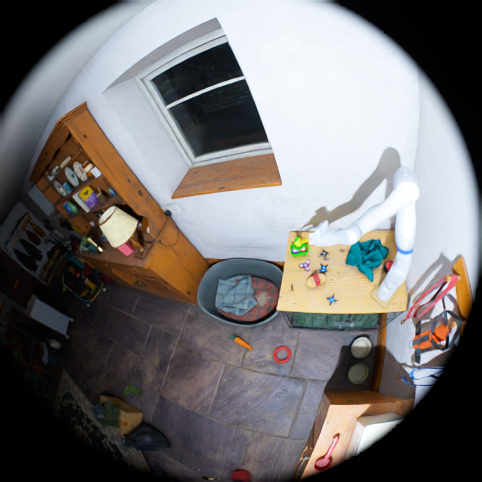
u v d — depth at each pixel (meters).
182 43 0.708
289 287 1.121
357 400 0.575
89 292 2.880
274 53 0.531
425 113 0.391
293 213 1.245
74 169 1.379
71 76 0.622
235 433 1.032
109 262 1.670
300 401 1.071
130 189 1.295
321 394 1.040
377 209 0.522
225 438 1.015
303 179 1.012
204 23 0.477
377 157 0.731
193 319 1.923
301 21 0.373
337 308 0.919
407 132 0.548
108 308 2.492
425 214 0.593
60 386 1.750
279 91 0.670
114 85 0.852
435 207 0.492
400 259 0.615
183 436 1.095
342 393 0.853
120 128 1.018
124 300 2.469
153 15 0.421
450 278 0.310
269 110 0.759
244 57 0.577
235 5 0.372
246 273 1.986
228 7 0.384
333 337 1.306
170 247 1.656
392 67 0.361
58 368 2.031
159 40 0.541
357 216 1.077
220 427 1.104
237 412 1.171
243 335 1.634
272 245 1.602
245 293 1.798
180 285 1.751
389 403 0.370
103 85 0.758
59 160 1.357
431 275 0.519
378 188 0.863
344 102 0.601
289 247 1.293
